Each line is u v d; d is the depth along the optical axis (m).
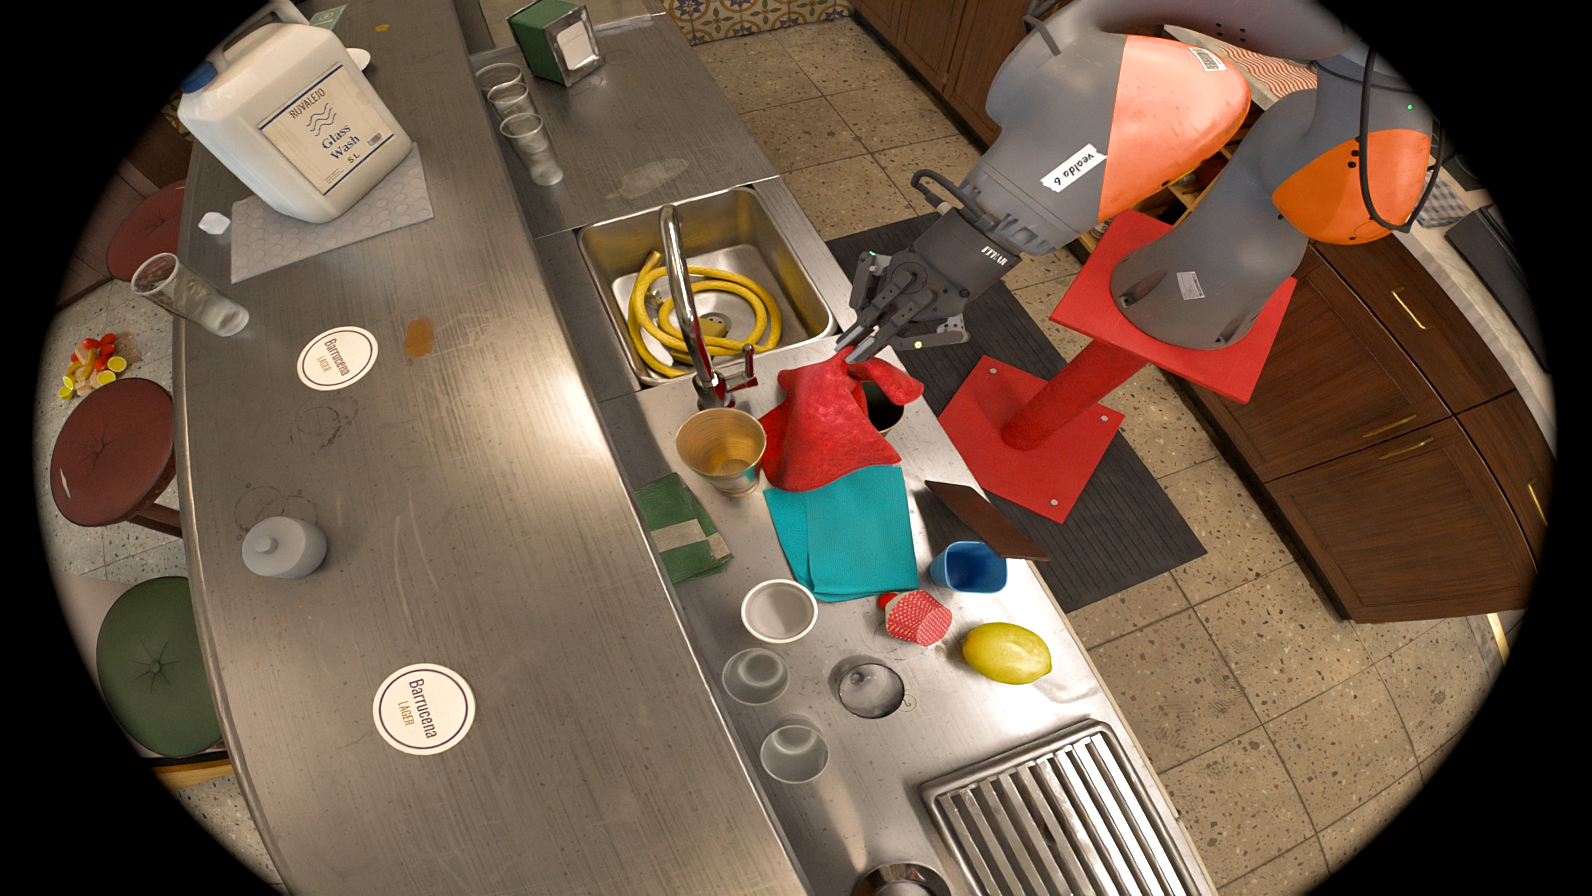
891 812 0.647
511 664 0.541
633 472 0.796
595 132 1.028
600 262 1.025
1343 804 1.371
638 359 0.952
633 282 1.092
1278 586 1.601
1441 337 1.014
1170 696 1.499
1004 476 1.707
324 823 0.482
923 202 2.095
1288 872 1.308
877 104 2.286
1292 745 1.441
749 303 1.075
